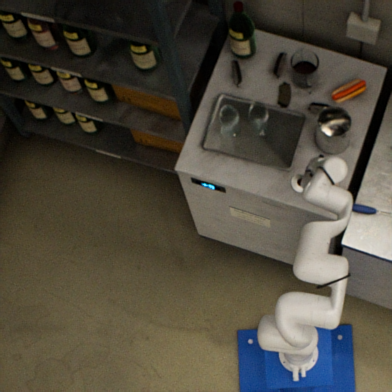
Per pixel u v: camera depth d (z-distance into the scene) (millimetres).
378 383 3808
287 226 3323
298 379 3086
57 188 4099
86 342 3976
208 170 3116
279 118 3113
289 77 3135
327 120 3048
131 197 4052
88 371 3956
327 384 3103
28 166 4133
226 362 3894
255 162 3087
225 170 3109
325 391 3816
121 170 4077
